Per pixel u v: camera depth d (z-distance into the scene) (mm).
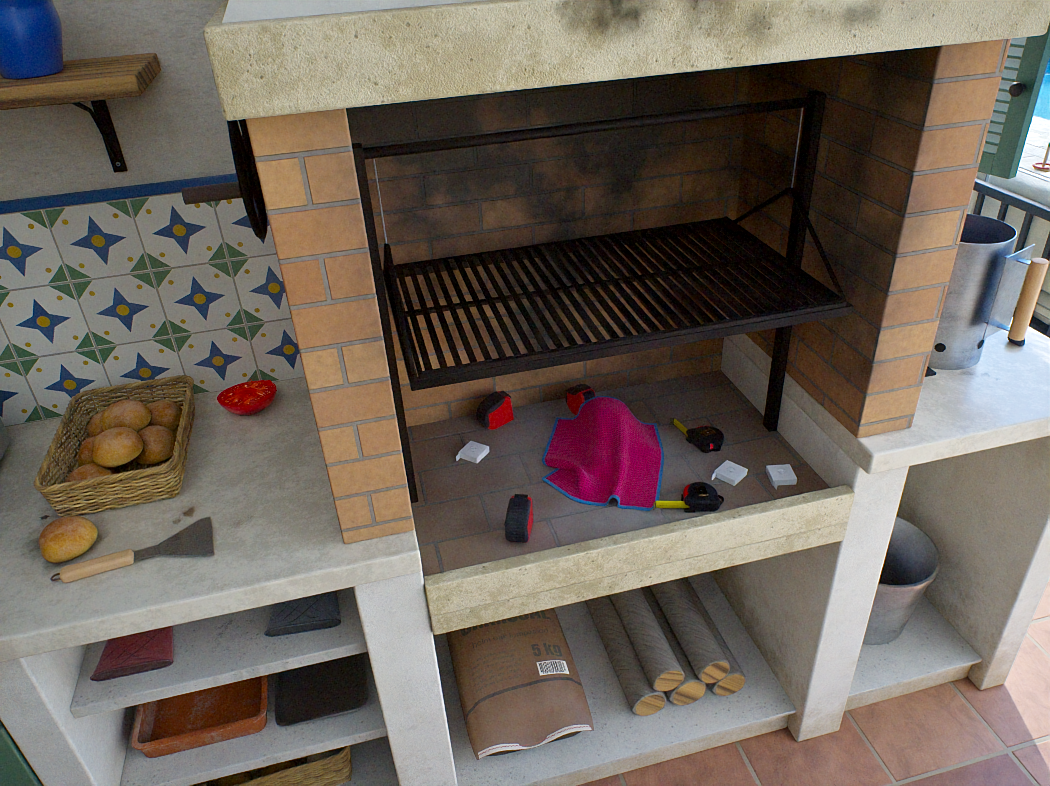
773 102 1383
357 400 1176
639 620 1998
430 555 1493
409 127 1518
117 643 1466
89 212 1500
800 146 1460
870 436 1491
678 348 1945
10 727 1305
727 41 998
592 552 1420
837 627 1746
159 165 1500
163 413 1586
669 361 1958
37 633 1186
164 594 1236
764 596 1992
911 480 2176
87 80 1196
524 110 1556
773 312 1344
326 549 1304
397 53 910
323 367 1134
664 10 959
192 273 1606
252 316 1685
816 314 1359
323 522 1362
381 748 1892
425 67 925
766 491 1600
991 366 1679
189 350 1688
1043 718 1979
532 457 1736
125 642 1466
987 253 1533
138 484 1391
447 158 1566
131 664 1421
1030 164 5658
